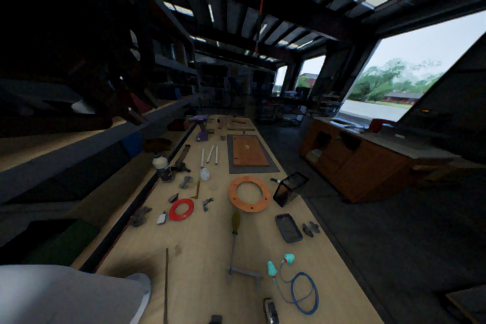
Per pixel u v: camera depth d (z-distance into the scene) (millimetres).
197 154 903
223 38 10733
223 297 313
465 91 3871
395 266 1084
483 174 2726
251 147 1040
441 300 922
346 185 1554
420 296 931
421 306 886
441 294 951
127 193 537
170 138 1059
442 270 1088
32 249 345
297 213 543
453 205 1805
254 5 5257
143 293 292
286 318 292
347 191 1542
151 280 318
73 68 56
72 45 57
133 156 2169
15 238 331
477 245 1312
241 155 909
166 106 795
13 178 223
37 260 269
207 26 10128
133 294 260
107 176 1632
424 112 4577
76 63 56
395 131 1204
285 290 333
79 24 56
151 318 268
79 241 345
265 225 484
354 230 1341
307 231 457
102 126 89
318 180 2046
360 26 5756
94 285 188
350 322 295
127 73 89
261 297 318
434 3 4232
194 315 285
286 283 345
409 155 1014
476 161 3293
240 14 7759
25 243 347
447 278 1041
